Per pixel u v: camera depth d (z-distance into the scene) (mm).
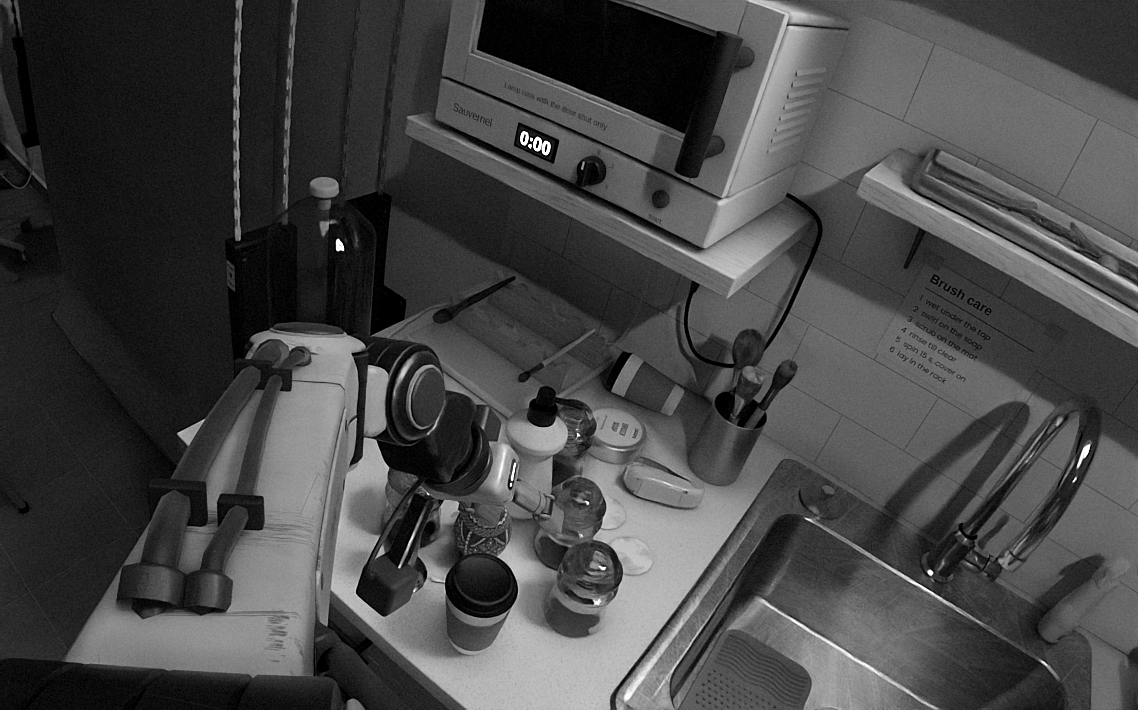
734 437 870
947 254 781
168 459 1778
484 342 1048
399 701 112
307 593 118
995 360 790
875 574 877
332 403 208
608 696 646
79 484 1639
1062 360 741
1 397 1781
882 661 912
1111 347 699
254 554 124
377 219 1234
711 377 1051
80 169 1622
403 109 1206
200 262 1352
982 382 810
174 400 1762
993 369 796
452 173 1199
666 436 983
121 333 1860
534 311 1088
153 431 1809
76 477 1653
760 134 627
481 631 605
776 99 615
